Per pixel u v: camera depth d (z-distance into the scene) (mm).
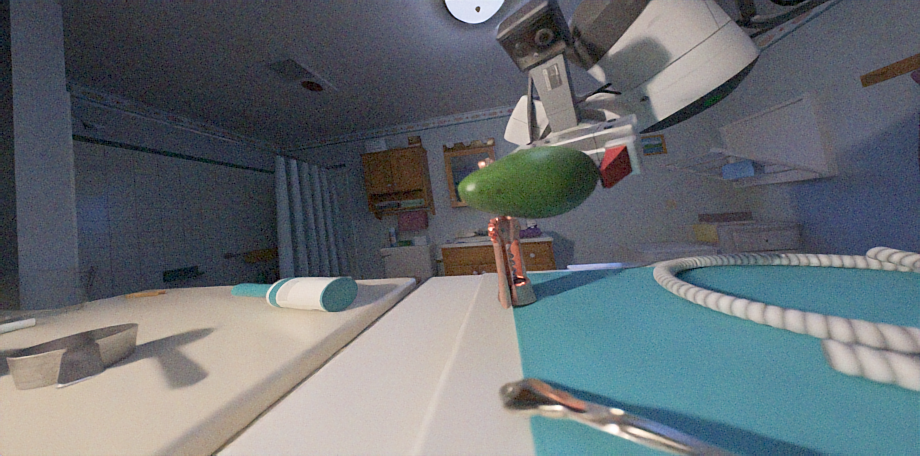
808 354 116
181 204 1710
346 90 1680
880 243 1137
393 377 155
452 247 1633
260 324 268
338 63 1399
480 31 1252
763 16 187
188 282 1678
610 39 200
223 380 168
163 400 152
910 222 1042
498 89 1848
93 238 1325
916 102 979
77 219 1286
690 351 126
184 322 298
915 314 142
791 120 1386
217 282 1840
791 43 1338
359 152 2385
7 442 129
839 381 98
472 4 999
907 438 74
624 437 73
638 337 143
